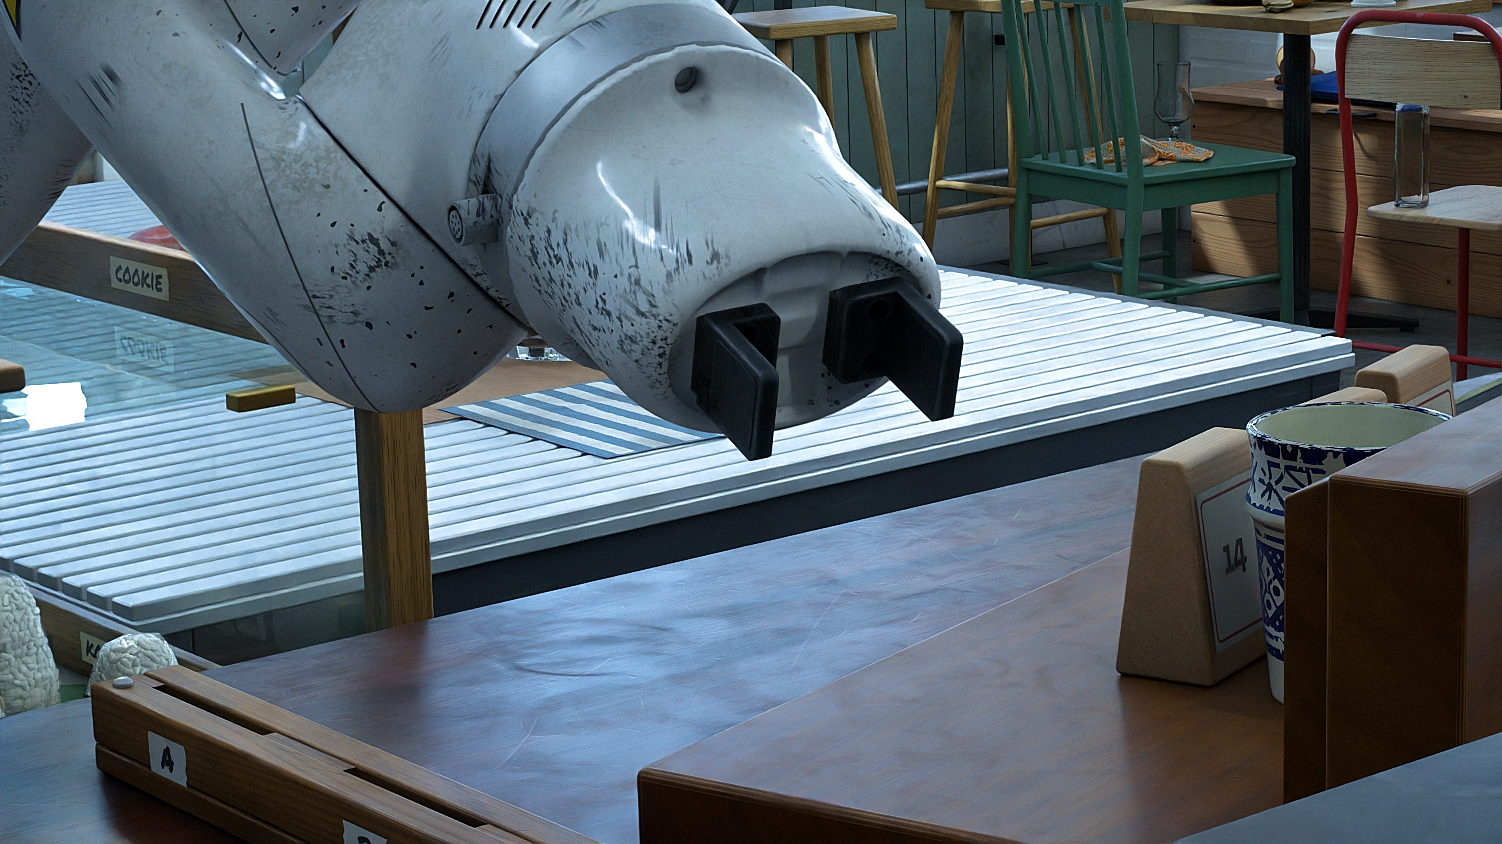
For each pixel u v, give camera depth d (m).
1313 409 1.243
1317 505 1.012
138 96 0.745
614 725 1.356
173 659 1.605
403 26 0.735
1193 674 1.246
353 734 1.355
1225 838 0.381
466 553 2.463
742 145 0.687
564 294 0.680
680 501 2.588
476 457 2.704
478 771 1.304
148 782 1.283
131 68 0.747
